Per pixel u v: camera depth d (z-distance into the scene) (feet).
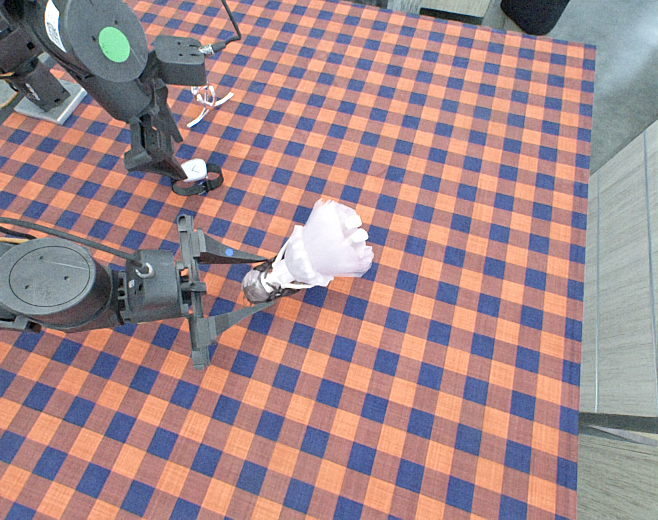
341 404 1.341
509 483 1.232
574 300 1.487
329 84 2.001
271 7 2.278
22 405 1.356
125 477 1.256
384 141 1.834
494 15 6.027
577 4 6.089
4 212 1.696
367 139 1.841
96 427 1.321
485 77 2.006
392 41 2.136
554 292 1.502
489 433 1.294
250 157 1.805
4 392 1.375
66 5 0.766
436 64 2.053
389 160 1.785
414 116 1.899
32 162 1.812
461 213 1.660
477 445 1.279
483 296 1.499
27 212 1.695
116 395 1.364
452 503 1.211
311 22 2.215
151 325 1.470
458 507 1.206
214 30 2.197
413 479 1.240
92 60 0.848
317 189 1.723
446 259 1.569
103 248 0.662
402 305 1.489
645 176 2.585
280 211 1.677
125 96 1.118
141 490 1.239
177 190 1.677
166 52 1.085
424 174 1.749
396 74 2.026
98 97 1.102
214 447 1.289
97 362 1.414
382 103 1.939
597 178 3.175
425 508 1.206
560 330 1.438
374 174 1.753
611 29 5.827
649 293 2.252
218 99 1.968
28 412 1.346
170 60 1.072
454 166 1.766
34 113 1.893
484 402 1.336
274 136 1.857
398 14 2.233
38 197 1.728
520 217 1.647
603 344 2.522
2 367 1.413
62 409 1.347
